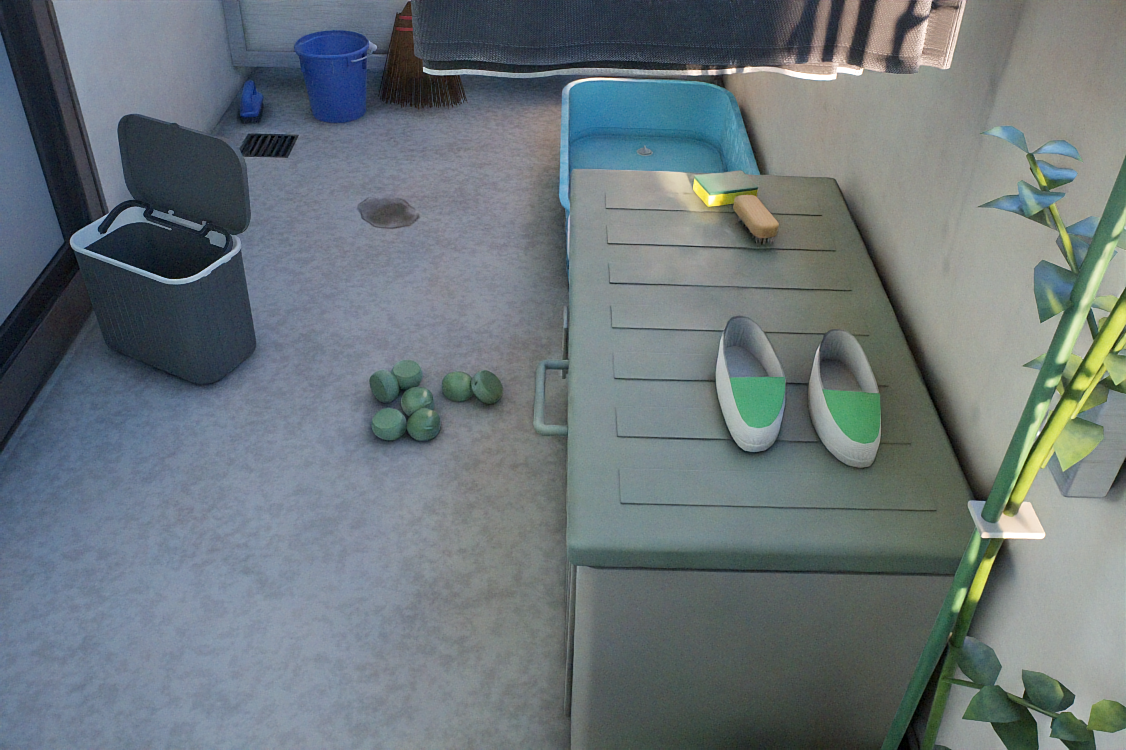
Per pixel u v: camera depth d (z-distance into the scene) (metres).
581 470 1.034
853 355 1.148
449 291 2.109
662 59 0.688
